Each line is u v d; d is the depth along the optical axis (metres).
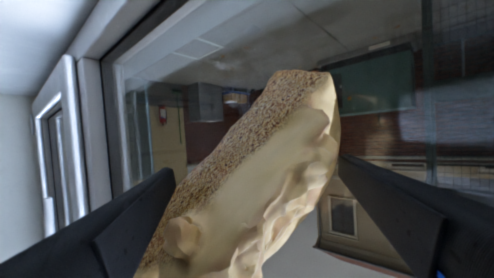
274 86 0.111
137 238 0.059
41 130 0.841
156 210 0.072
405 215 0.052
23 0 0.331
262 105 0.108
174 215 0.099
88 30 0.383
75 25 0.407
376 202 0.064
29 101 0.891
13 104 0.858
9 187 0.845
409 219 0.051
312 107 0.097
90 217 0.052
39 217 0.906
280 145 0.090
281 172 0.075
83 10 0.364
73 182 0.452
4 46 0.468
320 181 0.085
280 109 0.100
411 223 0.050
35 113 0.799
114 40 0.370
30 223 0.886
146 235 0.064
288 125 0.096
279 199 0.073
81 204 0.449
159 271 0.084
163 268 0.083
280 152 0.087
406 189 0.055
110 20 0.314
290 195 0.075
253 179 0.085
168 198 0.083
